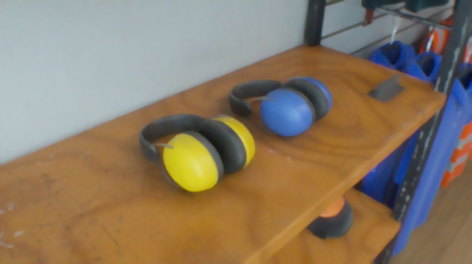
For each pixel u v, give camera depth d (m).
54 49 0.609
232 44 0.898
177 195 0.553
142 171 0.595
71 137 0.667
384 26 1.390
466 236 1.664
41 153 0.627
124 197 0.546
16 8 0.543
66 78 0.645
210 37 0.840
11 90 0.587
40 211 0.518
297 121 0.632
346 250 0.975
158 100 0.810
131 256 0.462
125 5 0.667
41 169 0.593
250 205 0.539
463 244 1.626
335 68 0.931
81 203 0.534
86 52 0.651
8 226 0.494
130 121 0.713
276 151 0.646
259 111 0.753
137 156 0.626
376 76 0.900
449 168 1.645
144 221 0.510
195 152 0.512
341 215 1.008
